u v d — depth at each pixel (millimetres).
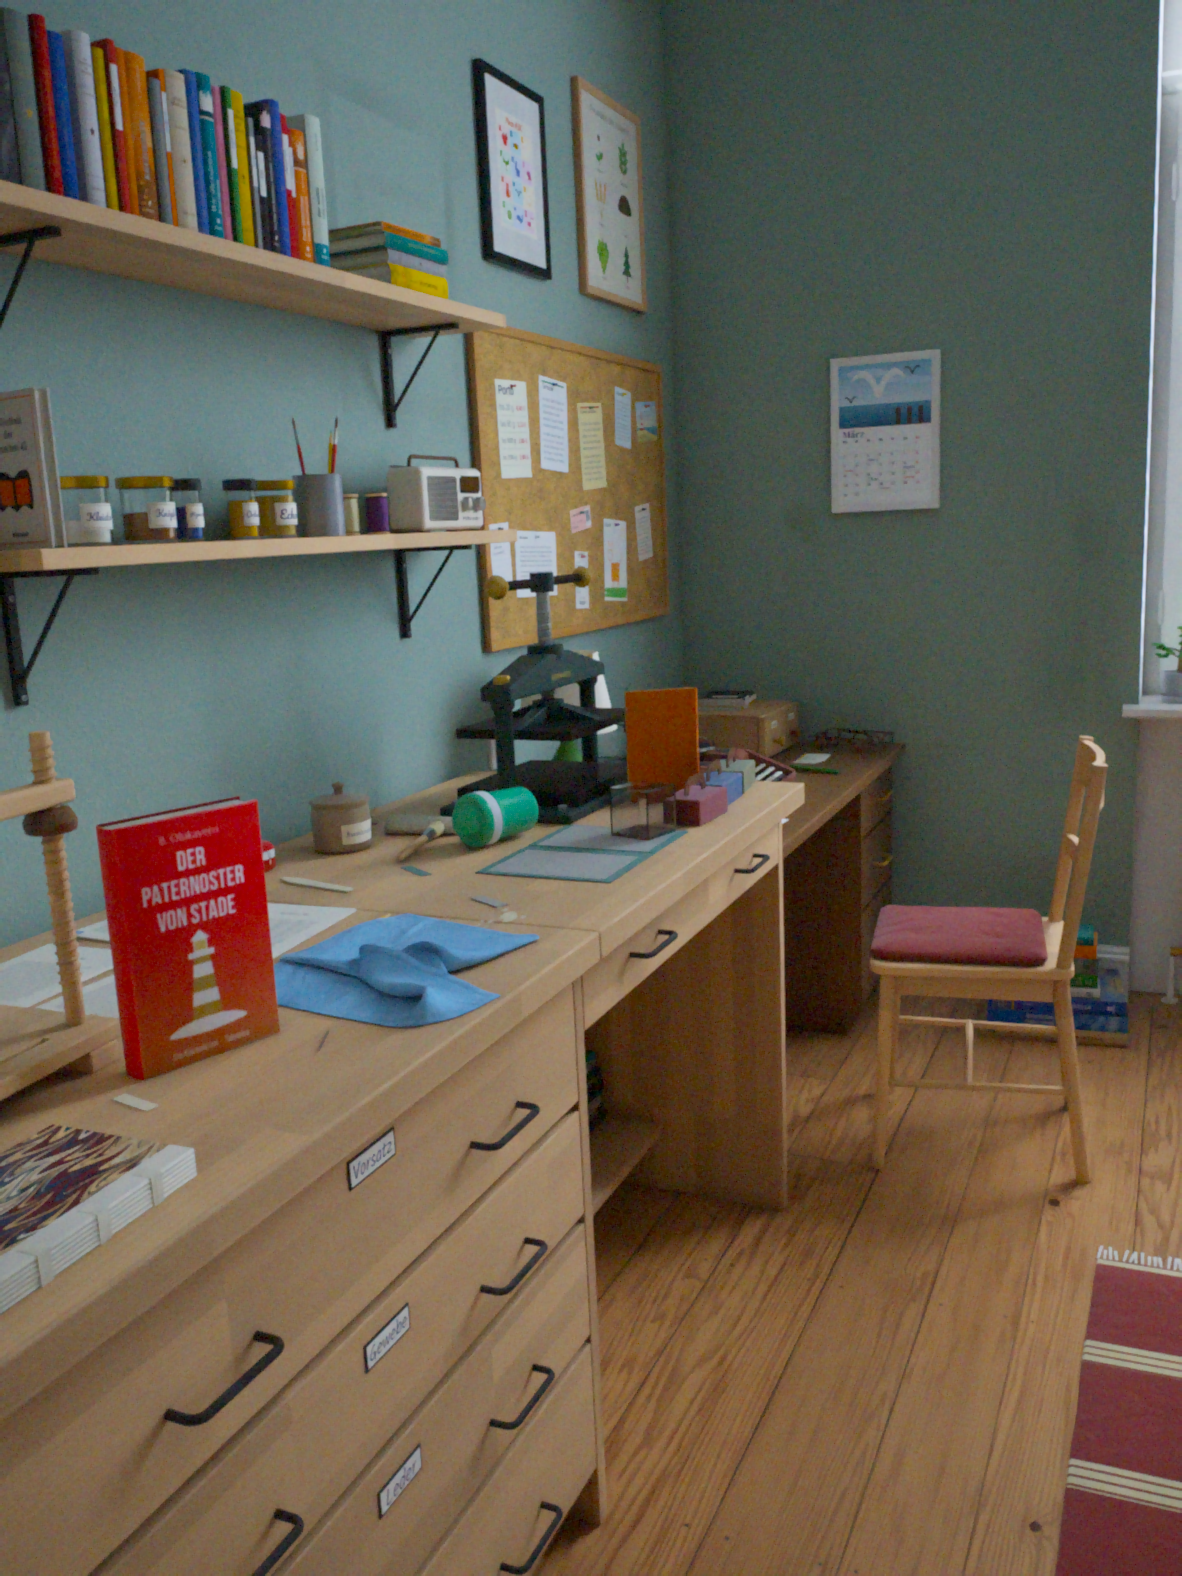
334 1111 1161
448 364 2696
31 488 1546
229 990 1304
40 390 1522
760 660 3930
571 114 3168
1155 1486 1855
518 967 1525
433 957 1502
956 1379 2122
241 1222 1028
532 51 2971
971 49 3370
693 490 3909
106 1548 960
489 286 2838
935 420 3573
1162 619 3626
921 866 3857
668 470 3854
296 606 2269
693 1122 2720
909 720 3786
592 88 3222
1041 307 3427
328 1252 1207
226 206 1796
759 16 3564
